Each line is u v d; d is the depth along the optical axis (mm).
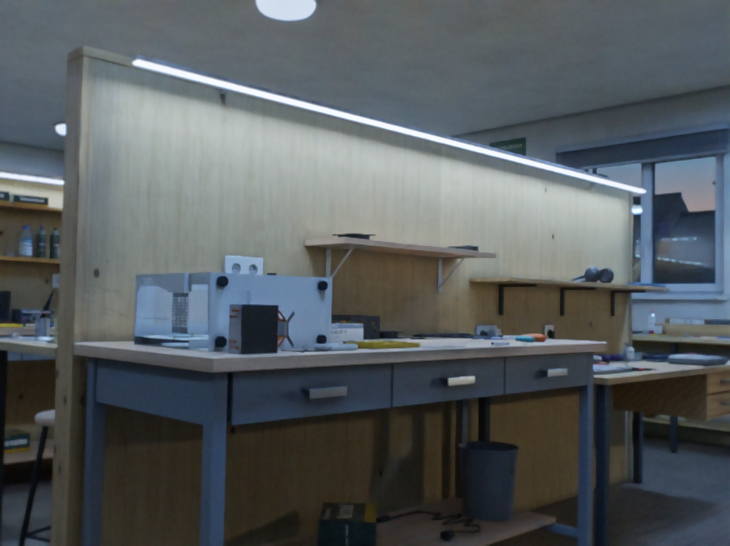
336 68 5727
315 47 5269
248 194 2689
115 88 2348
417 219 3309
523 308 3858
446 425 3422
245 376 1832
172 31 5011
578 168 6819
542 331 3975
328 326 2218
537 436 3927
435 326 3381
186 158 2518
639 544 3334
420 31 4926
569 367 2853
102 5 4593
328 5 4528
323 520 2573
